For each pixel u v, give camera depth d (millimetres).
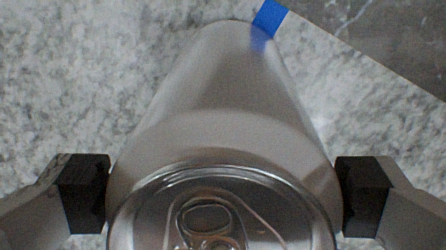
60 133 264
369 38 224
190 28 228
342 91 240
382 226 96
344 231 100
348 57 230
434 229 83
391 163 100
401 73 232
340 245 295
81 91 249
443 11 215
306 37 226
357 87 238
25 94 252
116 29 230
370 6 216
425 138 251
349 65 232
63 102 253
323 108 246
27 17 230
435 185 267
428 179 265
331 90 240
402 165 261
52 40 235
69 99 252
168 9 223
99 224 101
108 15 227
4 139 269
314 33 225
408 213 88
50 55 239
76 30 232
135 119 256
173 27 228
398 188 91
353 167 99
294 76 237
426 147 254
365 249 295
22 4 226
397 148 256
